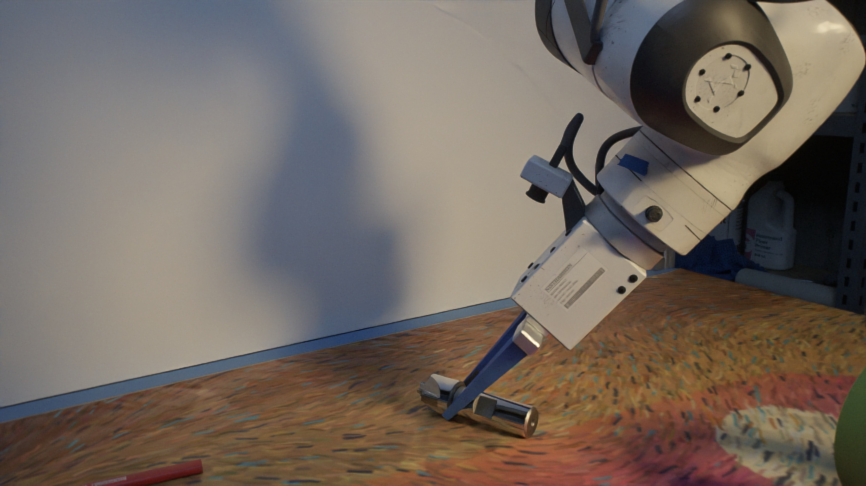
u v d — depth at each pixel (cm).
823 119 47.6
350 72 76.7
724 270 177.2
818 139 185.6
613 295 52.3
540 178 53.2
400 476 52.1
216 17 68.7
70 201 65.1
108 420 62.0
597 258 52.1
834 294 150.6
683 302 90.1
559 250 52.7
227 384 68.7
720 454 54.2
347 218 79.6
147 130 67.3
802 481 50.5
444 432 58.4
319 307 79.9
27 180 63.1
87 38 63.5
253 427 60.0
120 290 68.7
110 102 65.3
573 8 47.1
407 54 79.8
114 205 67.0
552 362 72.1
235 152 71.9
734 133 44.0
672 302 90.2
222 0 68.7
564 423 59.4
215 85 69.7
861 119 137.0
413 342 78.5
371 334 81.5
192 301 72.4
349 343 78.6
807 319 83.0
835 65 45.1
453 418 60.7
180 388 68.1
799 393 64.1
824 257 188.4
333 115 76.6
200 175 70.6
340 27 75.2
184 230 70.7
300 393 66.3
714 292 93.9
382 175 80.9
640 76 41.7
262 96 72.3
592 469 52.4
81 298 67.1
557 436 57.3
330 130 76.7
